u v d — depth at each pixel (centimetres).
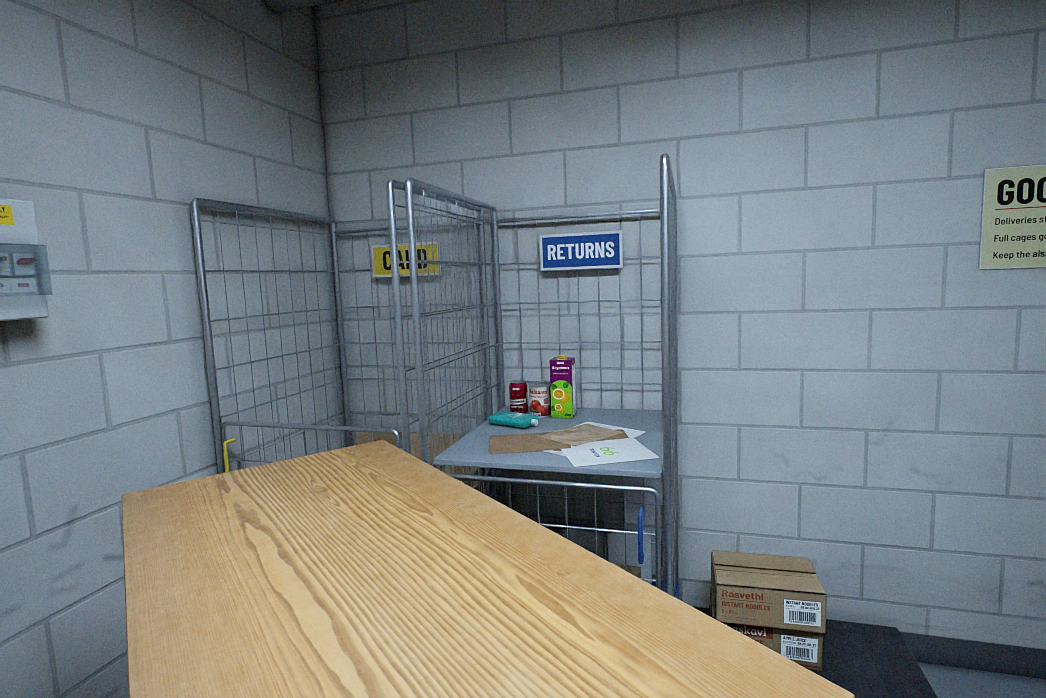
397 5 212.3
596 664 52.2
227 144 180.4
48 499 129.7
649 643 54.9
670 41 187.5
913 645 189.1
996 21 162.6
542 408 194.4
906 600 188.3
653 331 200.7
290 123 208.9
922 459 181.8
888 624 190.8
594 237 197.8
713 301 193.8
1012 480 175.6
